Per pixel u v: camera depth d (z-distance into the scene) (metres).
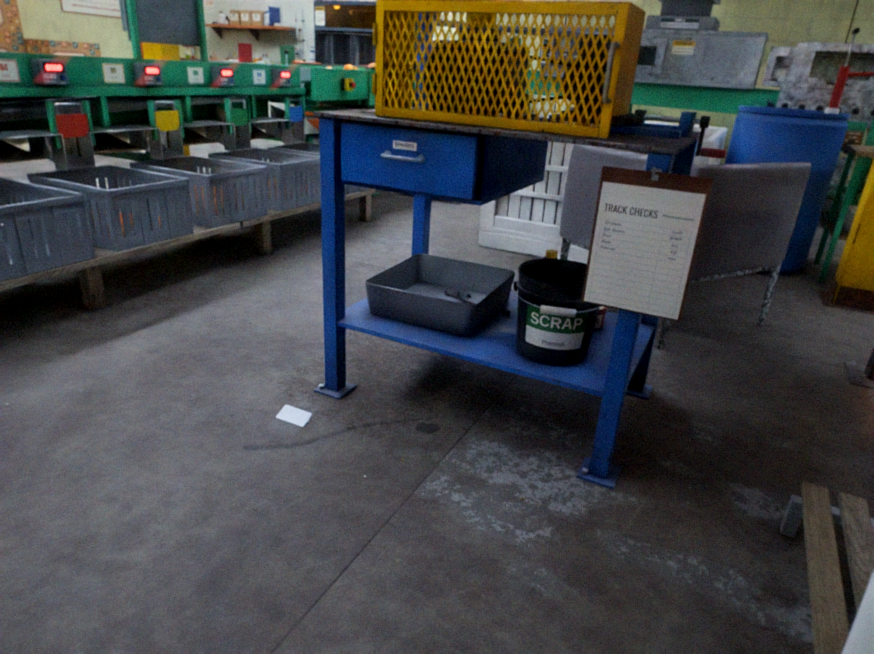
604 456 1.591
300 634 1.130
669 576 1.317
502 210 3.595
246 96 3.729
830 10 5.650
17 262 2.131
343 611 1.183
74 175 2.753
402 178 1.593
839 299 3.051
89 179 2.819
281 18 8.251
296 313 2.559
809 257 3.933
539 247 3.545
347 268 3.161
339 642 1.119
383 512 1.452
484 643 1.135
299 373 2.071
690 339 2.549
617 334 1.463
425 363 2.197
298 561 1.294
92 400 1.836
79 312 2.437
